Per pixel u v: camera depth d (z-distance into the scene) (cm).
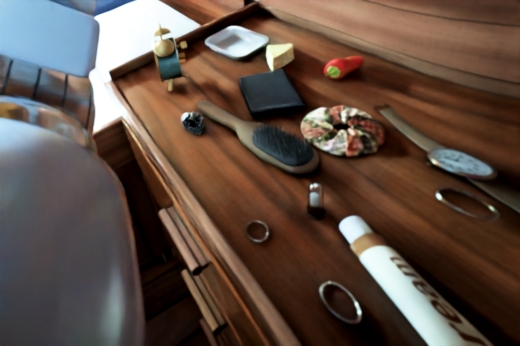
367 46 68.2
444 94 54.9
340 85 62.9
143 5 137.7
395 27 60.9
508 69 51.8
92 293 11.2
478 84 54.7
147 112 72.2
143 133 62.6
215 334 63.4
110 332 11.4
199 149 59.7
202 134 62.5
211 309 65.9
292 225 44.1
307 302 37.0
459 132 49.2
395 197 43.5
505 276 37.7
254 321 42.2
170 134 64.8
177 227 59.8
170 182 53.5
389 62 64.1
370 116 54.2
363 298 36.5
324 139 52.5
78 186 13.4
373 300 36.4
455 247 39.1
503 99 52.7
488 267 38.1
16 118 17.7
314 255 40.4
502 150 46.7
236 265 39.2
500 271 37.9
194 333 108.6
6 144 11.6
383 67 63.4
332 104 59.6
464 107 52.3
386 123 52.9
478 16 50.9
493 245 39.3
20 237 9.3
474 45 52.7
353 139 50.7
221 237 42.6
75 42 25.8
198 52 86.9
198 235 53.7
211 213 49.0
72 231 11.6
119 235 14.8
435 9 54.2
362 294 36.7
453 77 56.5
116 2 162.6
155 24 117.1
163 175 57.4
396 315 35.6
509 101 52.3
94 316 10.8
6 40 23.3
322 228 42.7
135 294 14.5
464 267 38.0
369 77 62.4
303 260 40.2
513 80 52.1
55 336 8.9
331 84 63.8
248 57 78.0
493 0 49.3
